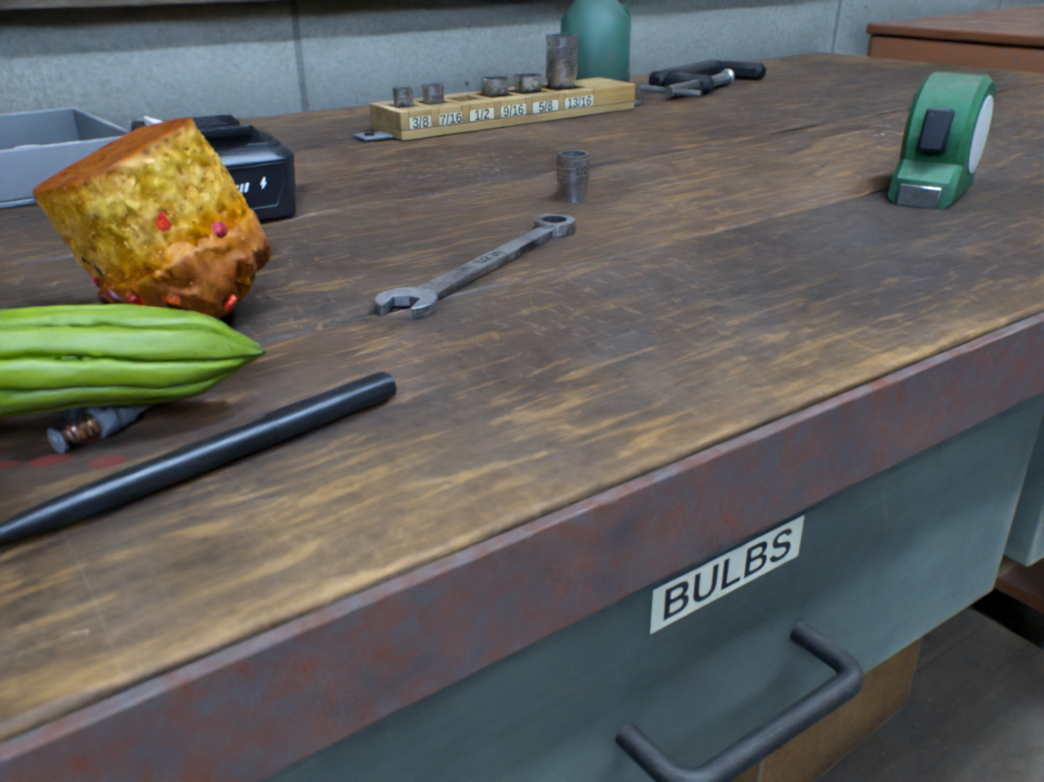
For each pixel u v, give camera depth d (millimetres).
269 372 369
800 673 463
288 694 240
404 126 770
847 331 403
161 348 302
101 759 215
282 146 557
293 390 354
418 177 661
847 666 416
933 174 574
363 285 461
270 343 395
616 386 356
